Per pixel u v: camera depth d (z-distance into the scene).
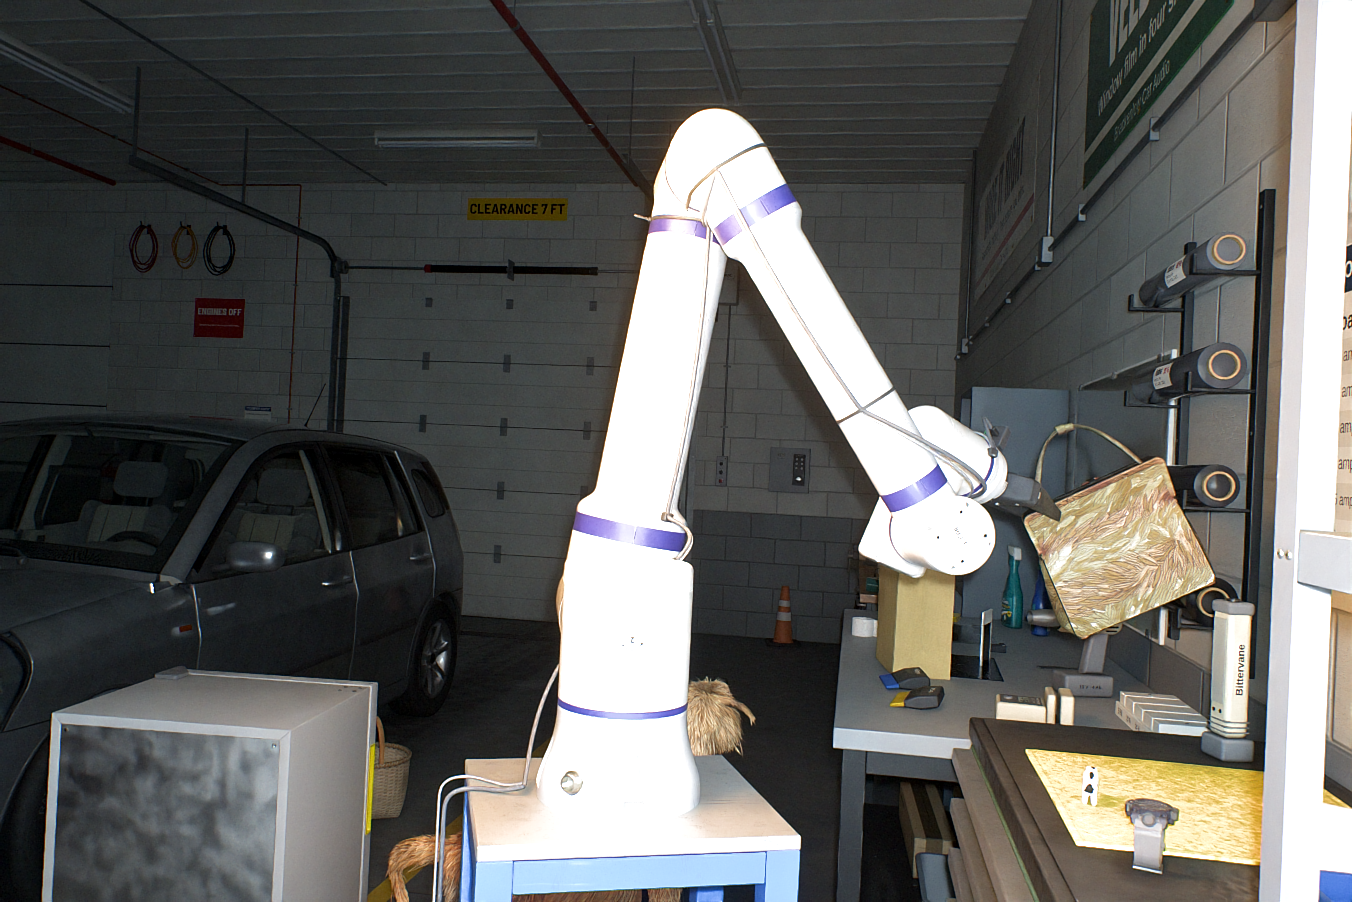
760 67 6.166
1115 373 3.037
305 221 9.422
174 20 5.868
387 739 5.092
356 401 9.235
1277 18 1.958
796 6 5.338
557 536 8.896
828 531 8.571
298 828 2.054
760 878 1.165
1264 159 2.010
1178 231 2.546
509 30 5.797
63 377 9.802
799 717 5.948
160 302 9.659
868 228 8.557
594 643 1.220
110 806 2.030
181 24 5.951
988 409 3.796
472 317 9.063
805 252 1.338
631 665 1.213
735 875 1.158
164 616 3.336
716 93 6.644
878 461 1.357
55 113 7.682
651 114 7.105
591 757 1.212
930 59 5.935
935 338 8.450
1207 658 2.199
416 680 5.311
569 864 1.117
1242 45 2.160
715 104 6.827
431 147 8.126
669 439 1.438
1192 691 2.285
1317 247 0.710
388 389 9.184
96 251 9.765
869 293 8.547
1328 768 1.628
